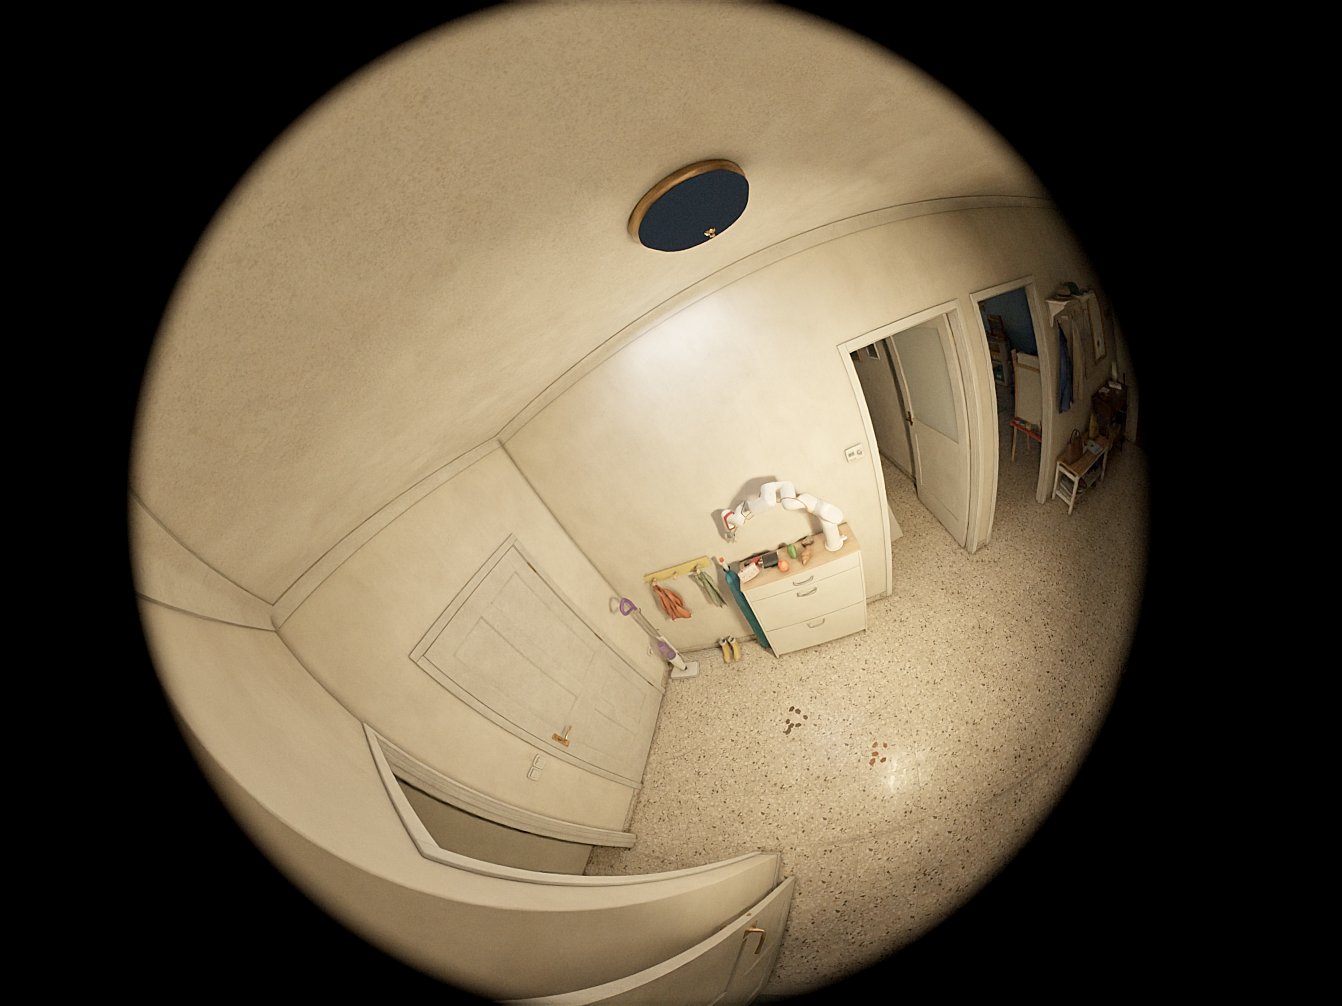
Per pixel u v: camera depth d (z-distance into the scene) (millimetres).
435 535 1351
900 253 736
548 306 622
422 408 632
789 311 1155
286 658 376
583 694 1750
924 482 2035
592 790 1354
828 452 1470
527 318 614
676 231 404
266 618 382
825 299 1058
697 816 1249
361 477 621
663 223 383
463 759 903
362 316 212
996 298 1259
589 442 1831
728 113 139
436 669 1050
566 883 236
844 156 229
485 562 1576
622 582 2428
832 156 238
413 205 126
